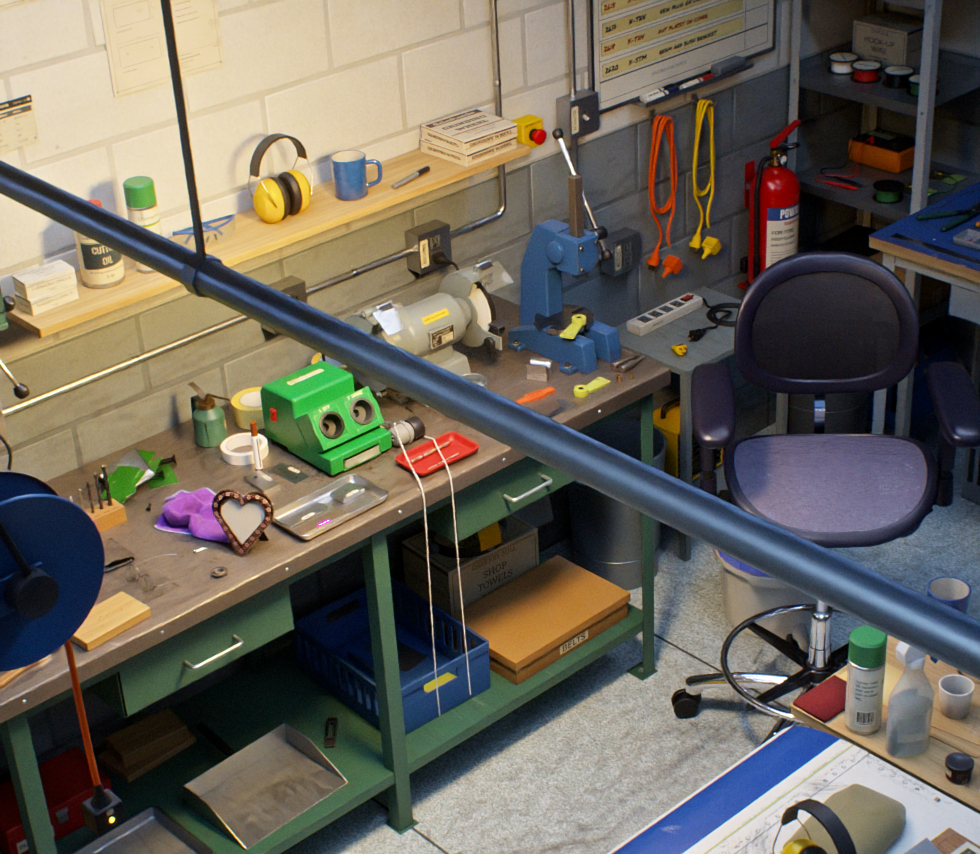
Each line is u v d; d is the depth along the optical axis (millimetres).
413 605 4525
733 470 4029
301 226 3957
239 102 3952
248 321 4181
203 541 3685
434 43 4274
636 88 4793
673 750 4414
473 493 3983
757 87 5157
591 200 4843
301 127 4090
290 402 3888
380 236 4369
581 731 4497
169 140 3862
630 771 4354
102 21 3649
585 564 5021
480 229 4593
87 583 2009
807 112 5357
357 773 4126
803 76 5184
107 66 3697
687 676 4670
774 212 5174
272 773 4138
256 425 4083
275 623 3704
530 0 4437
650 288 5141
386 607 3901
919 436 5687
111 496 3845
